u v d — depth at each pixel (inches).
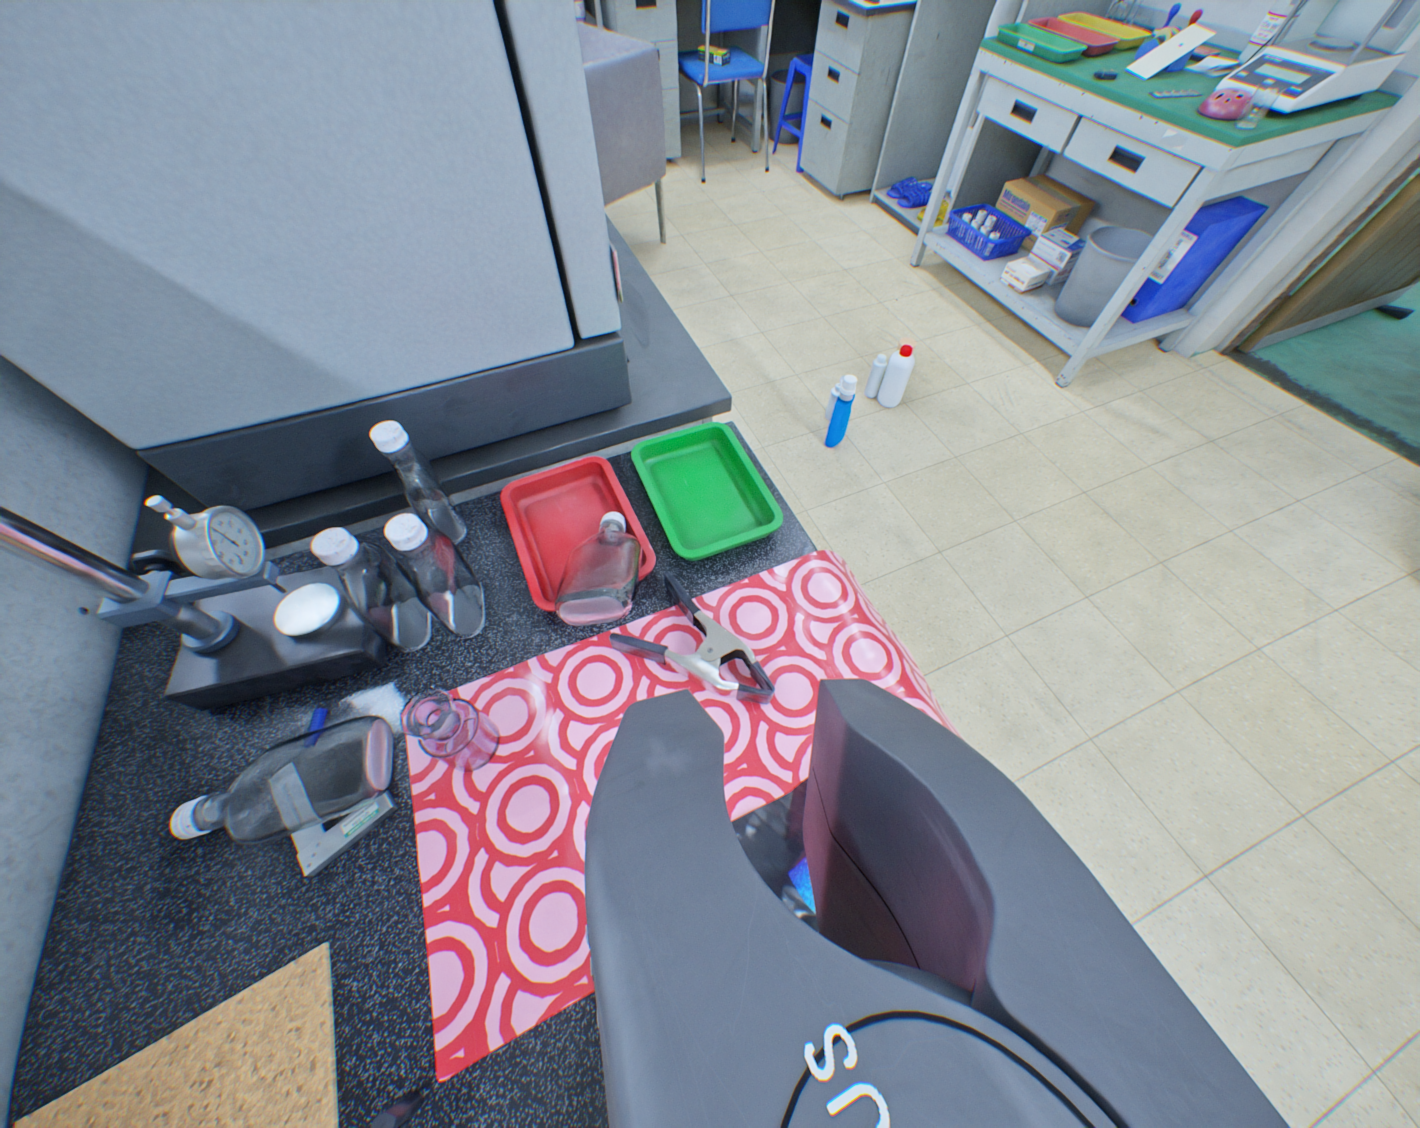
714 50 108.31
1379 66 56.57
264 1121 14.02
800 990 2.54
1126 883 44.18
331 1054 14.65
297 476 23.67
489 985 15.51
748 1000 2.50
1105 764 49.40
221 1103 14.21
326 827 17.75
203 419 20.39
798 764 19.10
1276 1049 39.13
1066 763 49.37
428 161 17.19
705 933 2.77
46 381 17.84
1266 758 50.15
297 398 21.13
